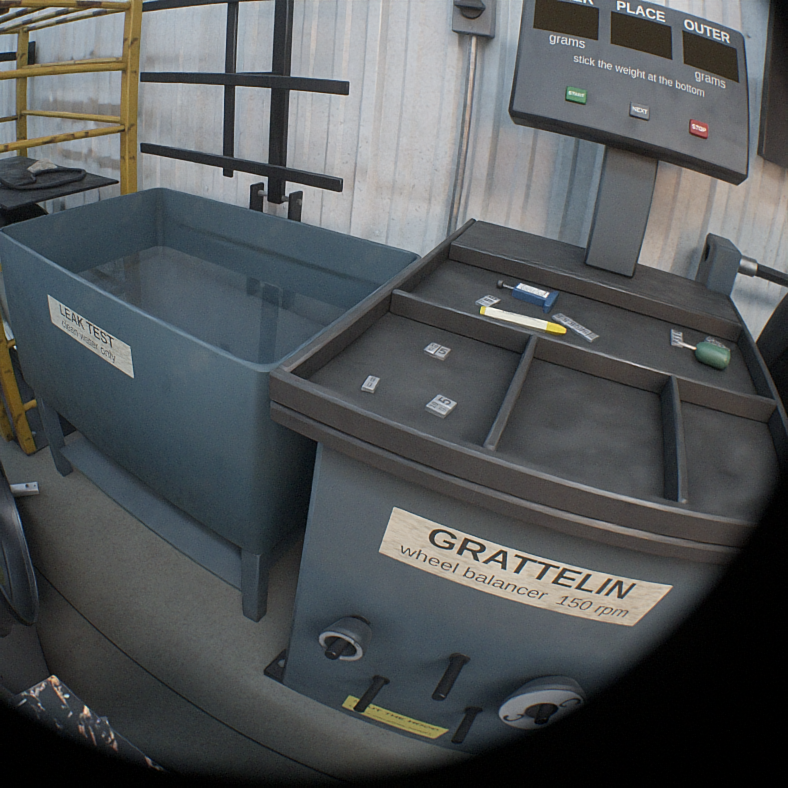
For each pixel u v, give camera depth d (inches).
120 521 43.42
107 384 32.10
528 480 11.12
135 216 52.25
